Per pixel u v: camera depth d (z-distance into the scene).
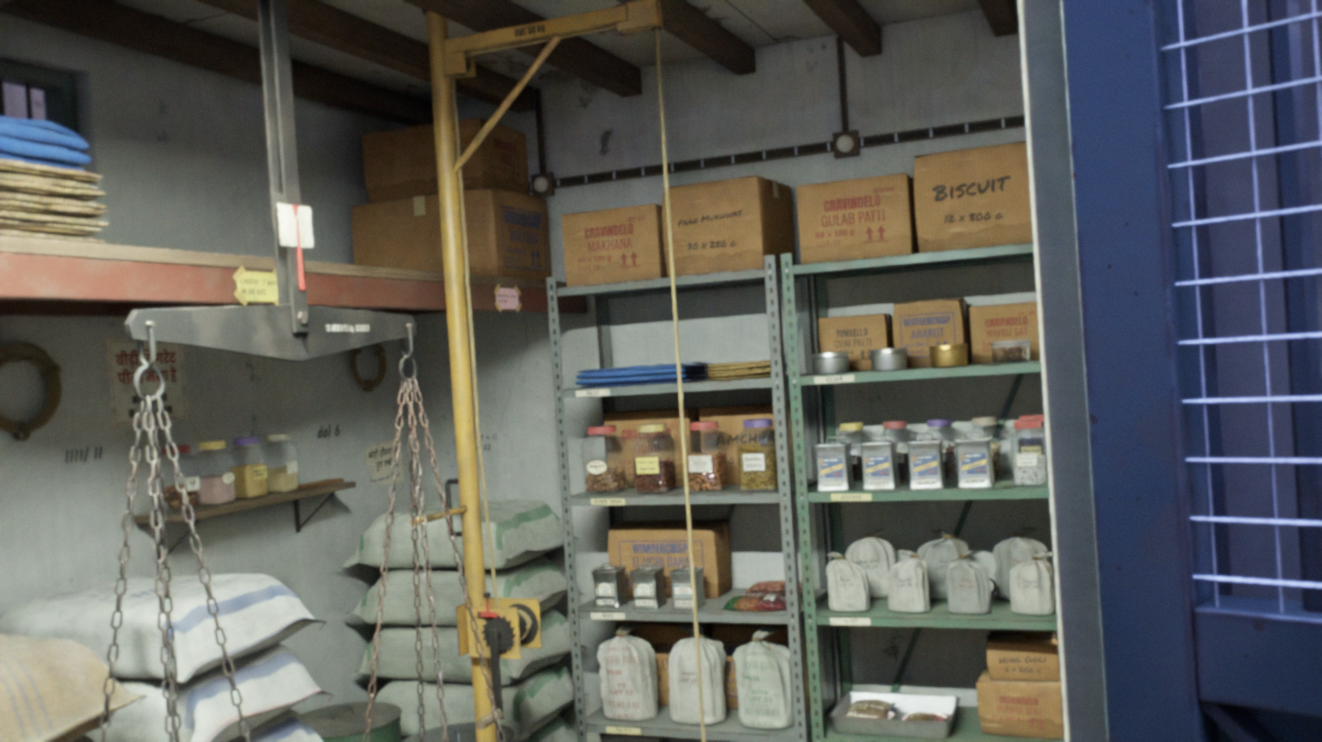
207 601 2.126
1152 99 0.494
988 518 4.010
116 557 3.470
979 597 3.657
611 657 4.133
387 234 4.344
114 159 3.549
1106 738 0.578
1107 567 0.517
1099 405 0.516
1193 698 0.496
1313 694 0.465
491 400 4.731
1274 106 0.476
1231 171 0.549
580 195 4.549
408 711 4.262
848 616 3.759
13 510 3.165
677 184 4.395
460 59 3.430
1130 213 0.503
